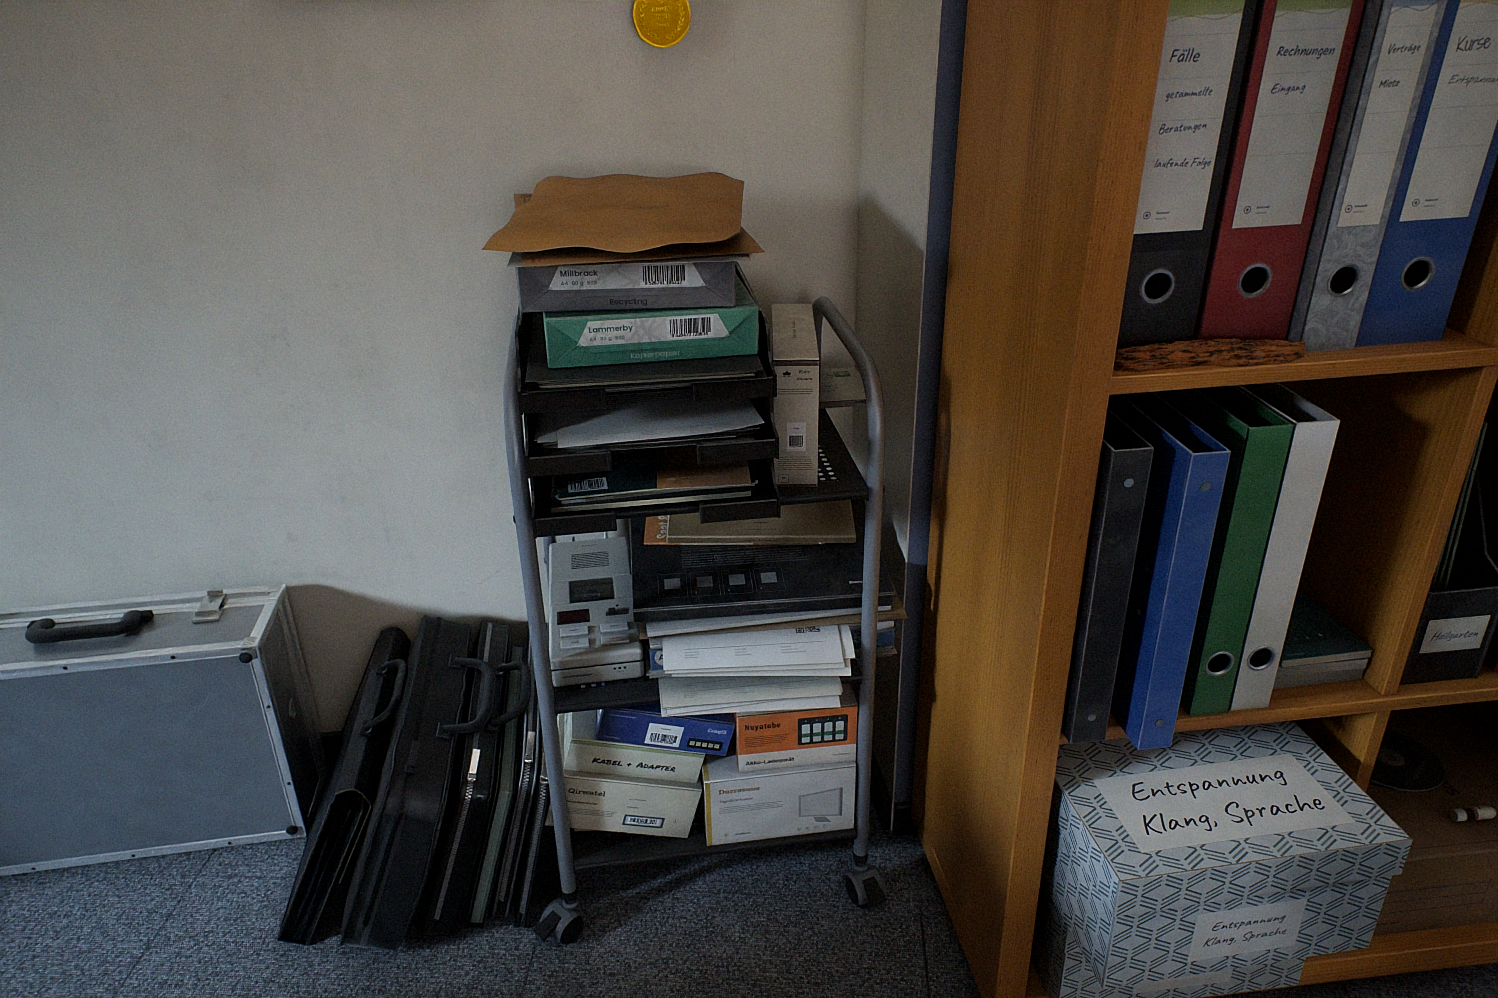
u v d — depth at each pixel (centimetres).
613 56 133.5
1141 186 87.7
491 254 141.9
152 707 145.1
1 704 141.7
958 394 117.8
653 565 133.9
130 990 136.9
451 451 153.4
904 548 137.1
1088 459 92.9
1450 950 130.2
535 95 134.1
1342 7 83.6
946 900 139.3
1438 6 83.0
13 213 132.0
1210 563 103.0
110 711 144.4
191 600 153.3
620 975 136.7
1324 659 111.5
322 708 169.4
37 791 148.3
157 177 132.3
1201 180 88.2
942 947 139.6
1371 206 89.4
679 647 126.9
